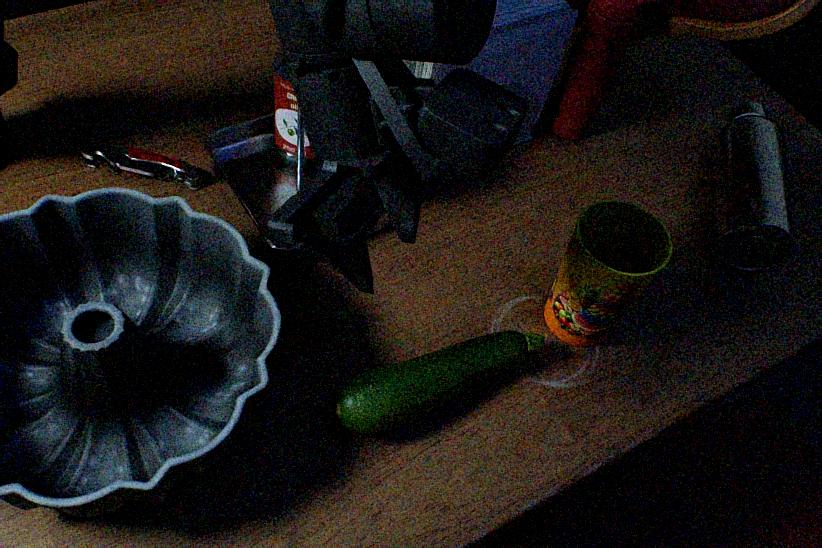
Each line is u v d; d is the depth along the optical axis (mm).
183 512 589
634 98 950
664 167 885
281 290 717
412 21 348
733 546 944
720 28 748
